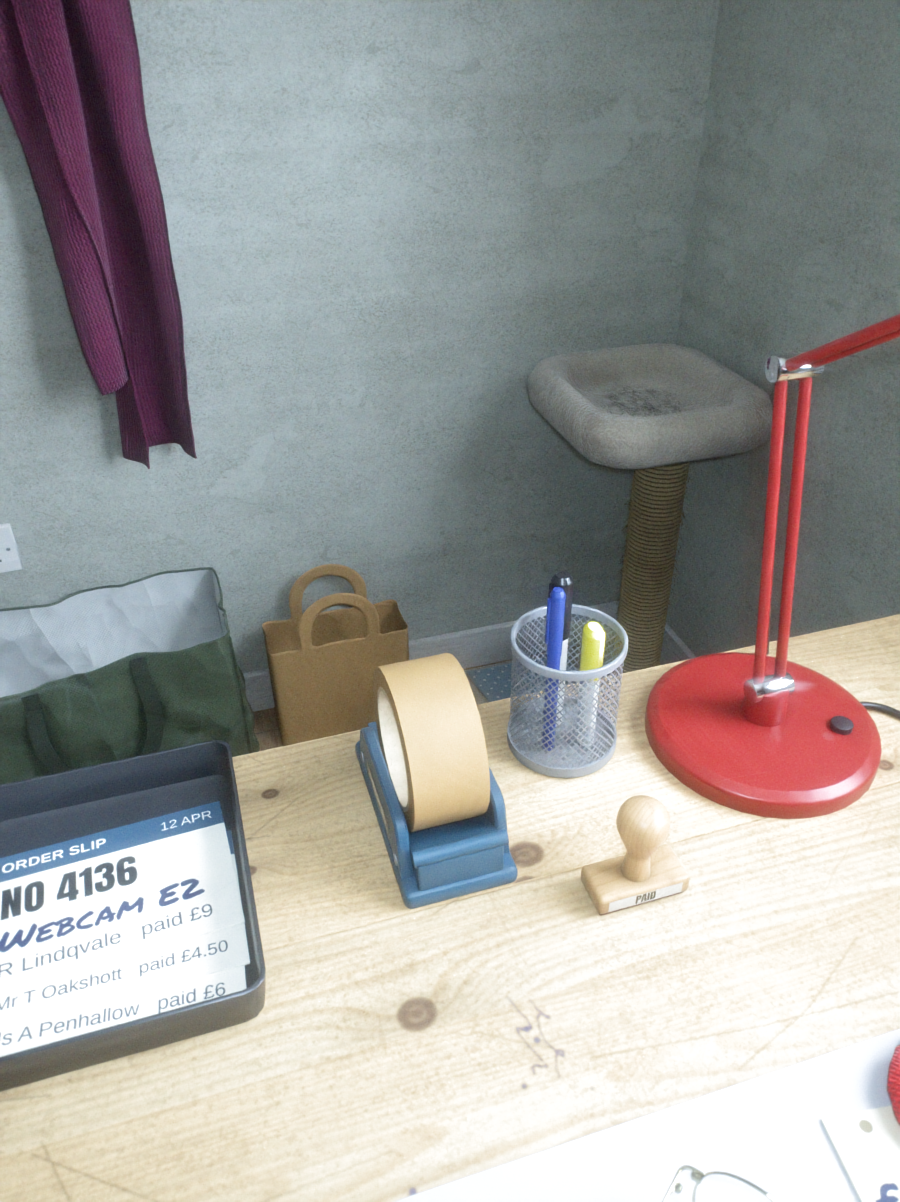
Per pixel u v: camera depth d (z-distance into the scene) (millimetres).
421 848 564
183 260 1373
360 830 622
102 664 1661
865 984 523
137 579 1600
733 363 1536
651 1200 431
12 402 1410
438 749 543
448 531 1776
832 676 752
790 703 692
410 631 1881
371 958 541
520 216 1488
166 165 1299
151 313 1367
